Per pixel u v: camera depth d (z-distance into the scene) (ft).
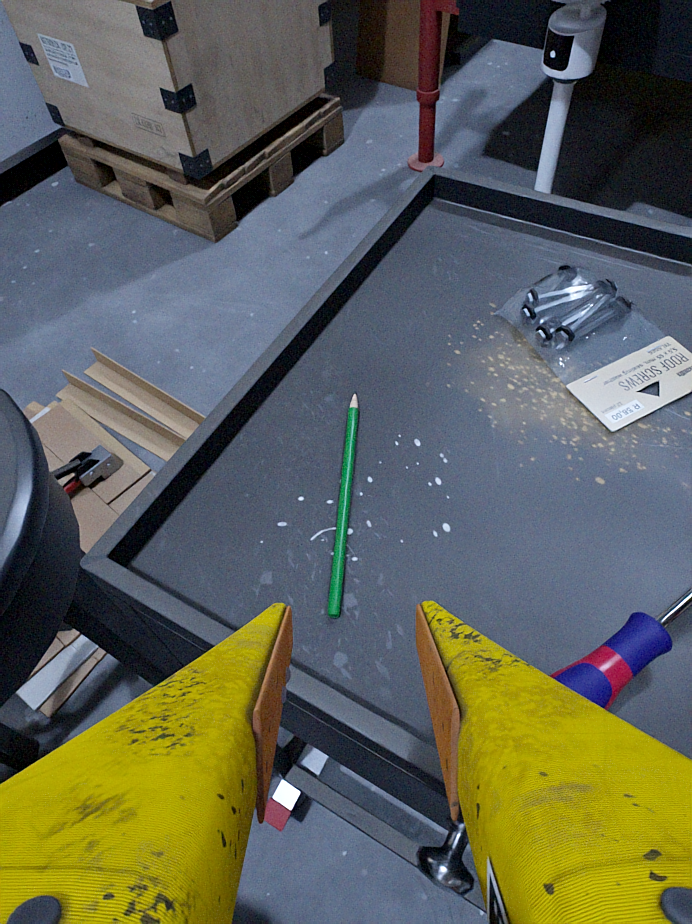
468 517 1.290
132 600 1.181
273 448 1.424
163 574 1.261
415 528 1.284
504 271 1.720
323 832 3.181
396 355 1.565
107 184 6.623
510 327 1.596
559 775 0.253
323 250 5.881
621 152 6.492
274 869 3.104
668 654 1.108
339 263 5.757
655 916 0.183
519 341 1.566
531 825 0.230
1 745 3.105
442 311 1.645
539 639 1.138
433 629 0.438
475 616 1.170
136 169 6.013
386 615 1.182
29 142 6.584
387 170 6.580
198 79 5.085
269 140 6.162
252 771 0.312
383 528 1.289
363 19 7.413
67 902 0.191
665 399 1.418
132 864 0.208
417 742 0.979
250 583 1.237
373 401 1.485
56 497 1.754
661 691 1.074
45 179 6.912
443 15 6.858
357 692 1.105
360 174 6.570
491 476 1.344
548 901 0.200
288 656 0.463
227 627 1.108
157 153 5.658
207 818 0.243
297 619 1.189
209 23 4.933
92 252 6.094
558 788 0.245
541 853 0.216
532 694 0.325
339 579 1.205
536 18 4.619
